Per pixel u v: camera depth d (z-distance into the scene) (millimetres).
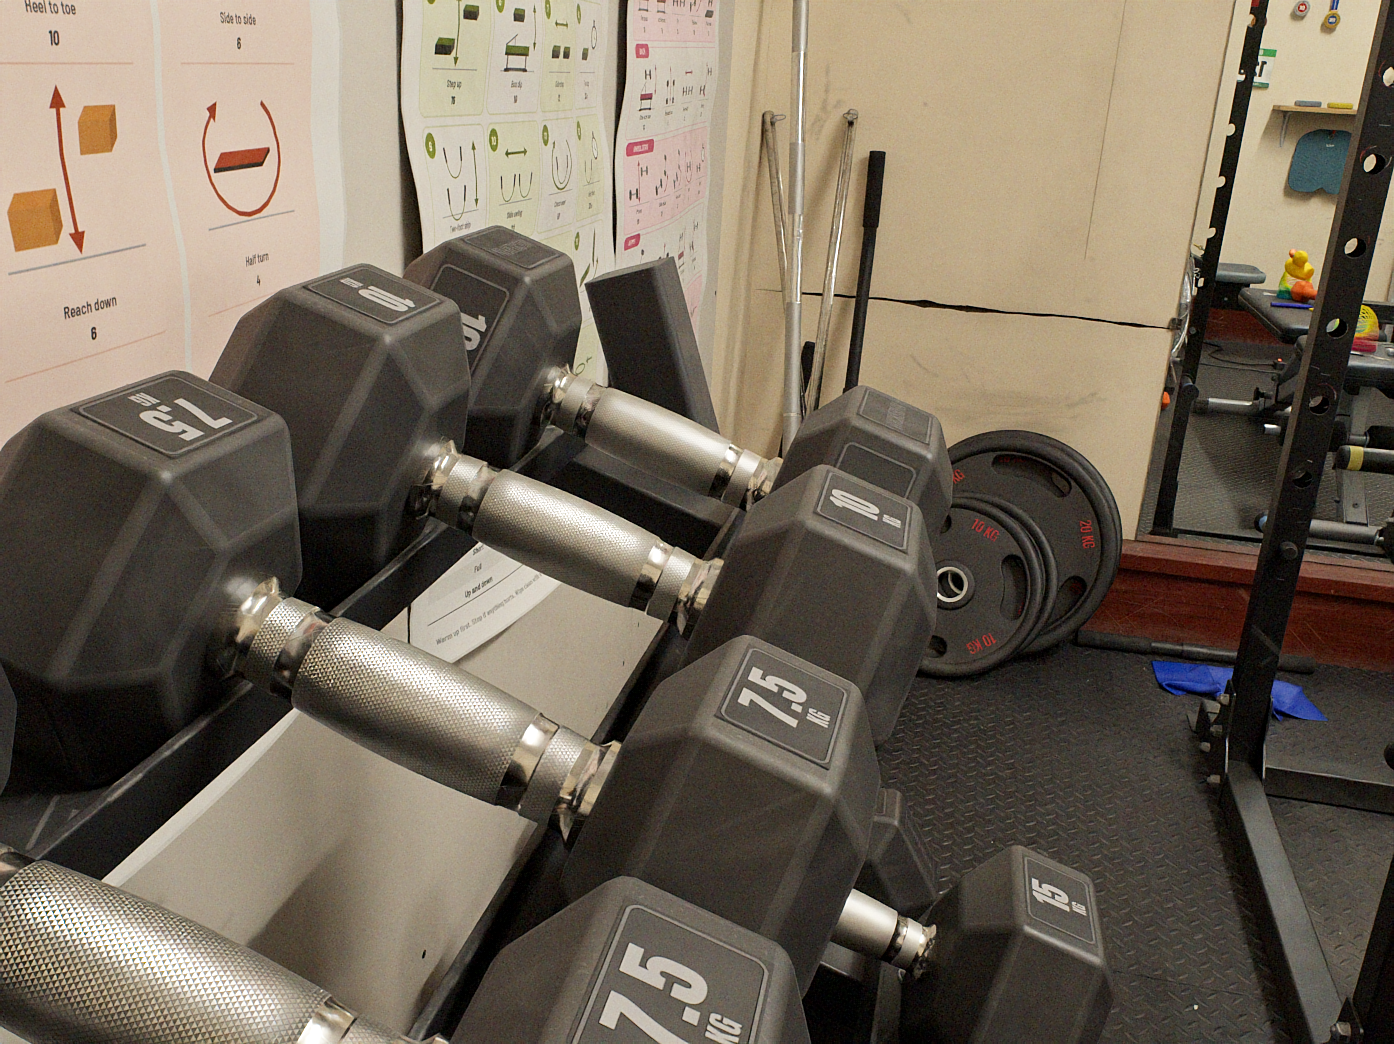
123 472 353
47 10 543
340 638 389
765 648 393
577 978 245
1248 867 1773
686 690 373
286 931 908
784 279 2389
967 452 2444
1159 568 2490
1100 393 2461
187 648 374
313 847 932
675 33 1611
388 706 381
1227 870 1817
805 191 2461
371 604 511
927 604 476
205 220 677
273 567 409
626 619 1800
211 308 689
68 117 566
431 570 577
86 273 582
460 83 992
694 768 337
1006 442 2433
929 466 601
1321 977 1526
